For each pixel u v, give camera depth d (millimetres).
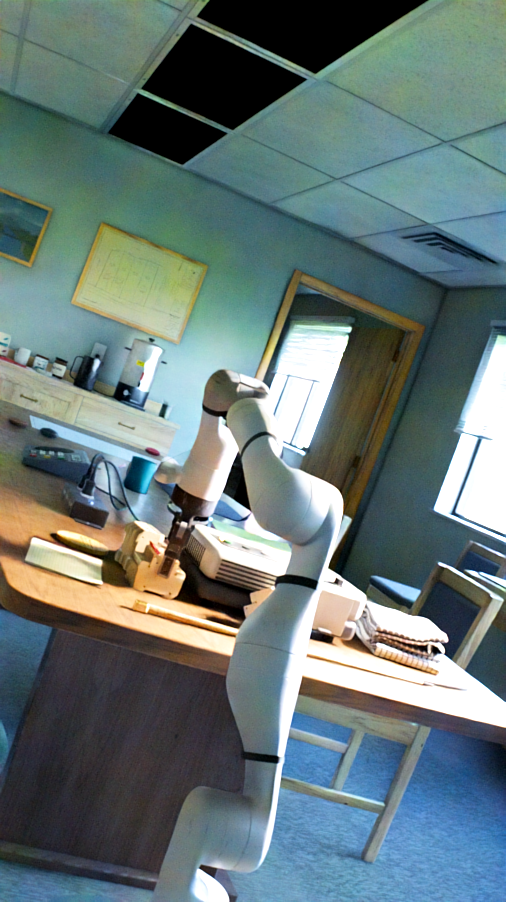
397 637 1674
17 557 1409
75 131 5730
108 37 3963
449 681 1672
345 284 6382
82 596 1329
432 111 3500
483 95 3170
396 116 3695
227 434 1471
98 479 2684
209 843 1017
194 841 1019
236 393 1441
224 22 3346
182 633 1335
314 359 8497
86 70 4565
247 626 1138
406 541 5952
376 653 1663
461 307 6332
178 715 1936
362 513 6627
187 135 5113
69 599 1286
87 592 1363
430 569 5572
